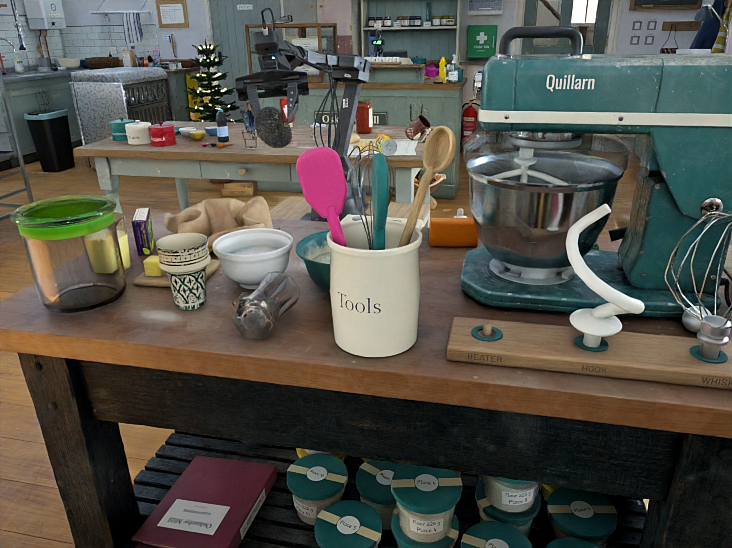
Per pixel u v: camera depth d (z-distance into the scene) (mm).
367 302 742
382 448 865
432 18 6313
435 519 953
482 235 920
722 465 730
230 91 5177
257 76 1212
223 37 6997
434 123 4655
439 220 1145
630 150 6411
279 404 876
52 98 6622
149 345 822
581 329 730
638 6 5904
